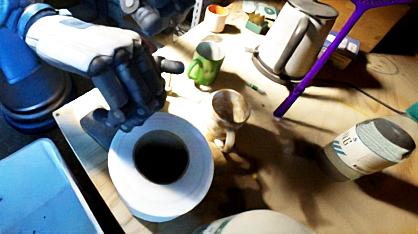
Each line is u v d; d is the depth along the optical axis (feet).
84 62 0.579
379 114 1.140
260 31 2.094
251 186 0.894
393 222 0.663
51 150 1.379
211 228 0.562
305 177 0.888
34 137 3.908
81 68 0.582
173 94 1.503
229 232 0.436
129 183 0.706
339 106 1.242
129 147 0.842
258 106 1.333
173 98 1.470
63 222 1.505
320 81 1.472
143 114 0.645
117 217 0.822
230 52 1.896
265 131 1.158
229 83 1.554
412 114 0.559
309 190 0.833
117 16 7.910
